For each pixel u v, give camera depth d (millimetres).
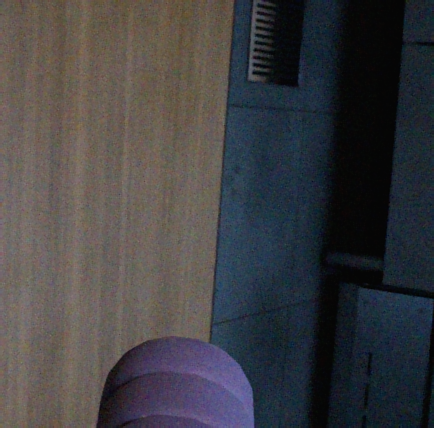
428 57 2170
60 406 452
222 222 2004
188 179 515
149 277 496
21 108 412
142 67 474
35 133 421
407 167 2204
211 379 94
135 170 478
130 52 466
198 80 512
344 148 2401
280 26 2100
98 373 472
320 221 2341
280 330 2242
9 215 413
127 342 487
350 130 2417
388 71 2557
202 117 519
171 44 491
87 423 469
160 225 499
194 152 516
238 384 96
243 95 2016
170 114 496
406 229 2211
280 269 2212
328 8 2265
